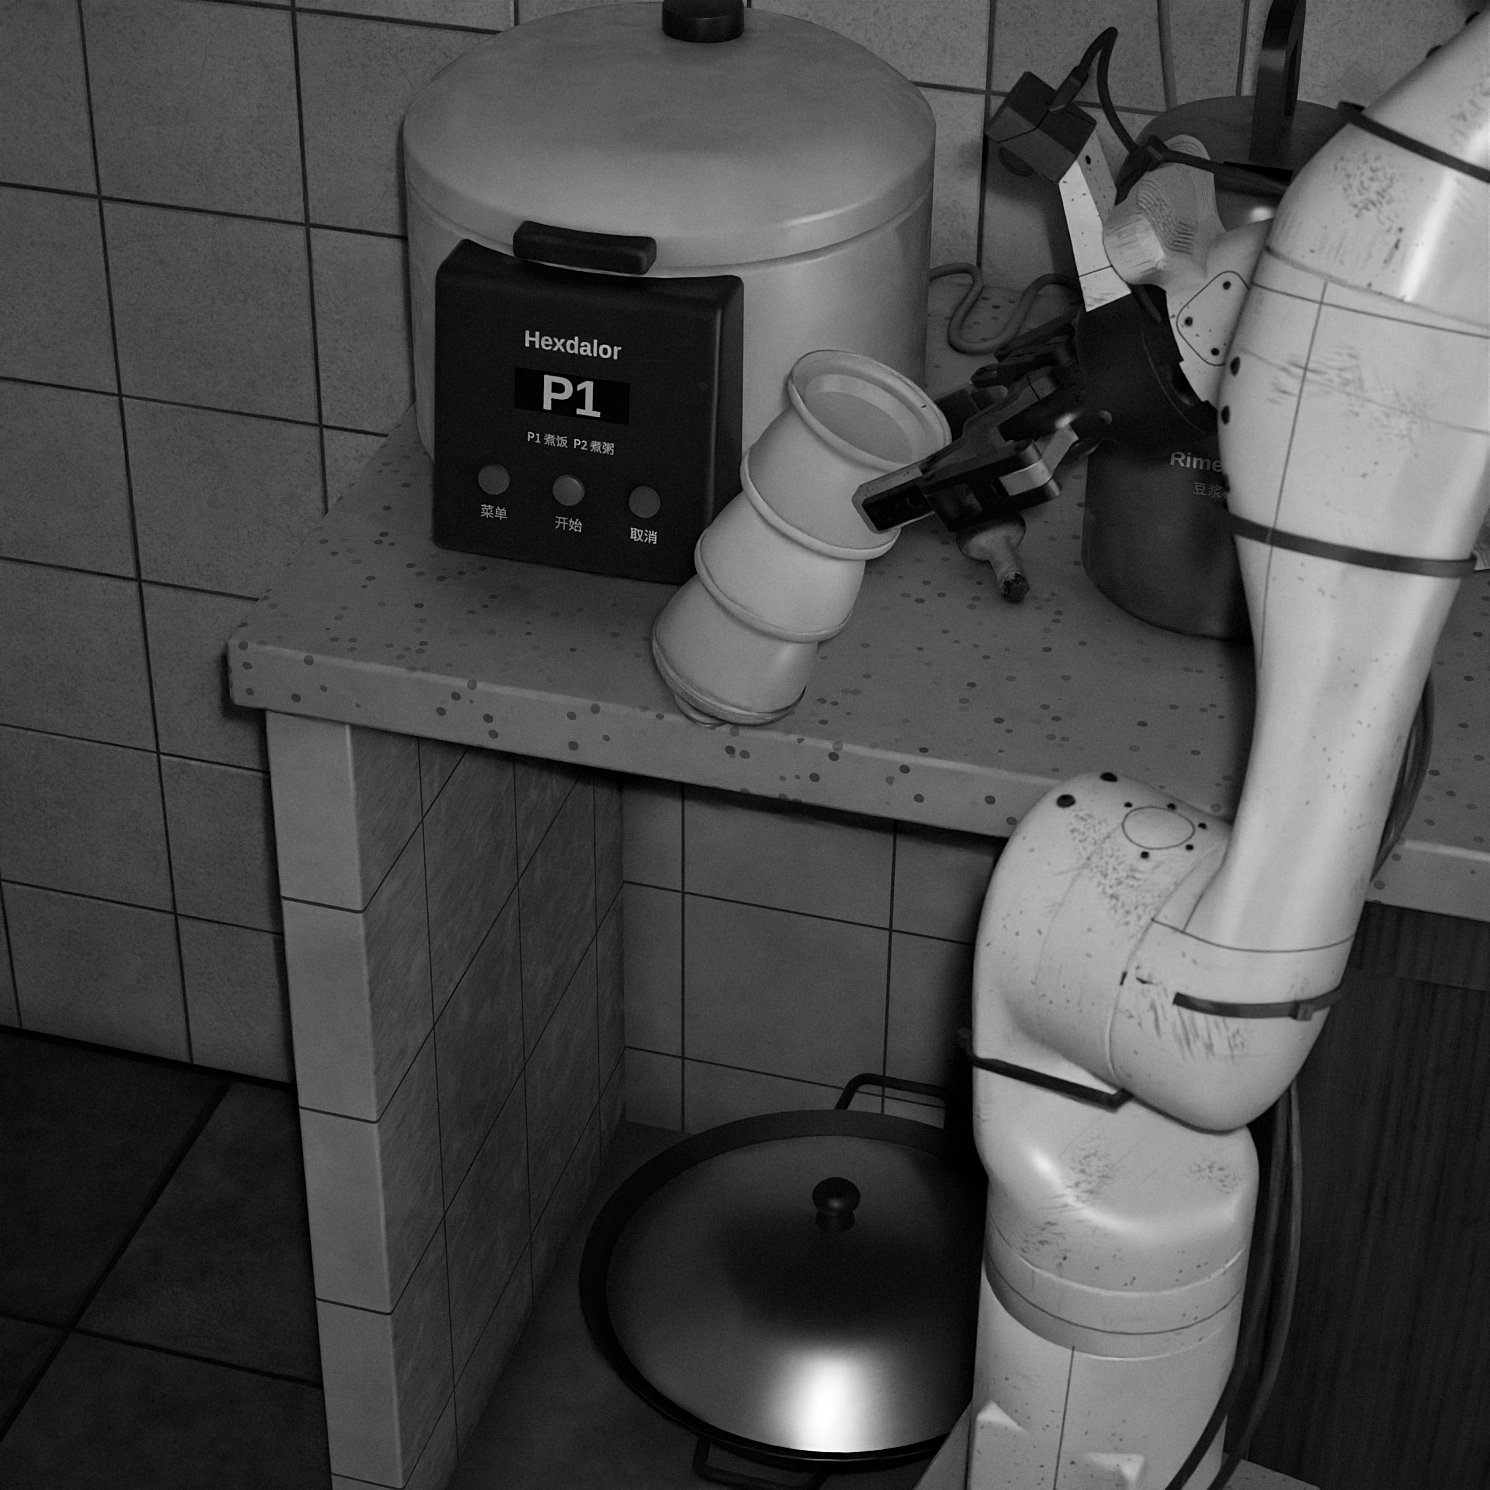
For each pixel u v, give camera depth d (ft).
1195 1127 3.649
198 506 7.665
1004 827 5.272
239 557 7.712
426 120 5.554
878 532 4.599
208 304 7.350
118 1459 7.503
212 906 8.338
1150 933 3.344
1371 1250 5.639
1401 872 5.106
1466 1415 5.782
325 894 5.937
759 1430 6.846
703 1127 8.049
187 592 7.814
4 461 7.753
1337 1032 5.409
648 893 7.697
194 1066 8.695
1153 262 4.175
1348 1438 5.890
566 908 7.254
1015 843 3.459
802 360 4.644
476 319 5.352
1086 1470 3.743
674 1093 8.015
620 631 5.554
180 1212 8.200
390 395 7.344
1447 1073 5.391
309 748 5.762
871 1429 6.833
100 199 7.289
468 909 6.553
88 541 7.812
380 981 6.097
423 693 5.456
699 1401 6.905
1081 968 3.385
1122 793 3.478
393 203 7.074
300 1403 7.659
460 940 6.535
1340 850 3.331
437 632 5.546
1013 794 5.232
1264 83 5.169
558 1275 7.650
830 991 7.703
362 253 7.164
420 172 5.491
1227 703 5.391
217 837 8.206
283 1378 7.747
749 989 7.769
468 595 5.645
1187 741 5.297
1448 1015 5.328
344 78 6.942
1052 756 5.257
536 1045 7.200
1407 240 3.134
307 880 5.931
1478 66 3.109
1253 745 3.306
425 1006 6.386
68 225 7.339
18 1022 8.777
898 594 5.663
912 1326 6.919
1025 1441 3.767
